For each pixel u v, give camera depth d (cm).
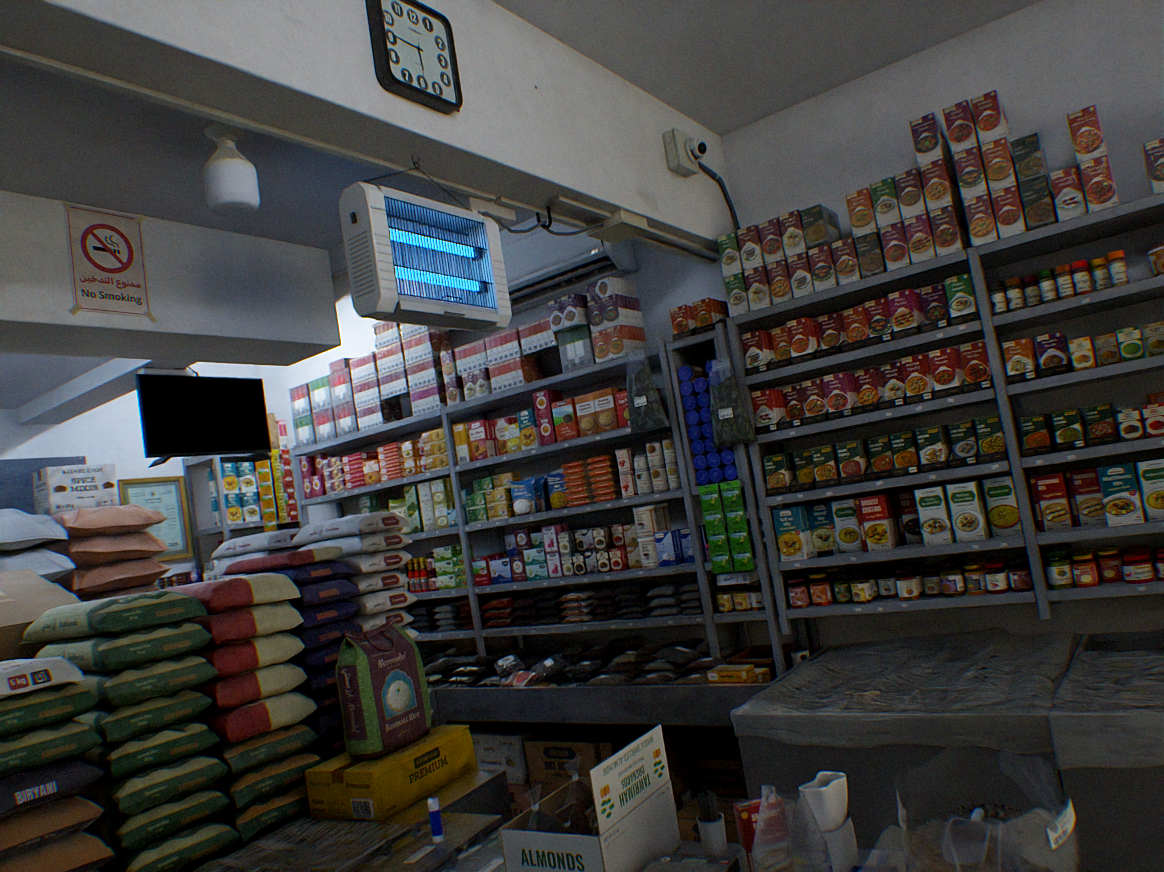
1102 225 270.1
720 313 354.9
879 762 243.4
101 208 232.8
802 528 328.6
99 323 226.8
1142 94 281.9
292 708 271.0
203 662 250.1
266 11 180.0
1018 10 302.7
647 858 193.5
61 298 219.8
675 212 323.7
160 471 518.0
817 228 319.0
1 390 412.7
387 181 248.1
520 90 253.2
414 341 448.5
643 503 404.3
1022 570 282.4
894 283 308.9
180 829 243.1
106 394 420.6
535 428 403.1
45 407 435.6
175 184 226.8
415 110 213.4
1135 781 206.2
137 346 251.4
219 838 243.1
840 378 317.0
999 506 289.7
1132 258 285.6
